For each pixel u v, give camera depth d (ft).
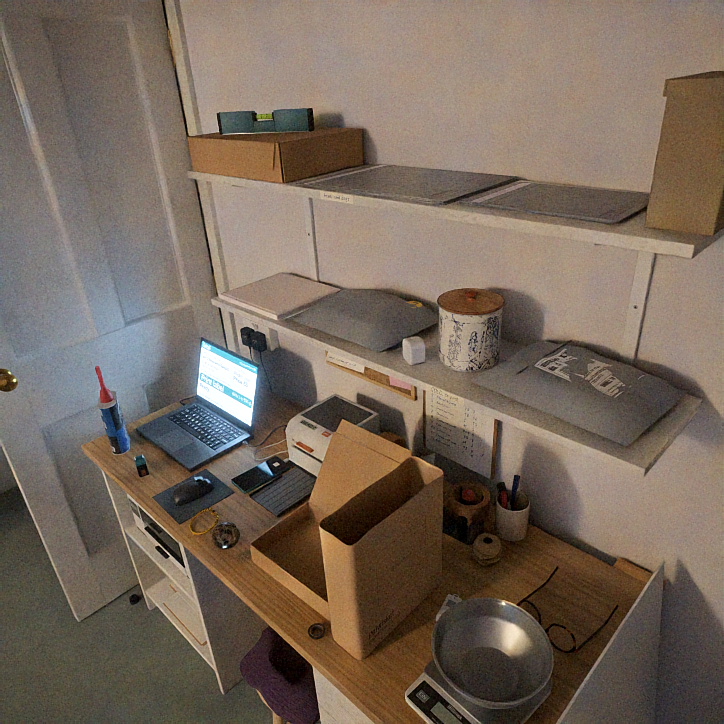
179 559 5.736
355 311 4.293
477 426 4.665
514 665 3.377
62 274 5.631
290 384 6.547
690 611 3.985
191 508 4.905
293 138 4.018
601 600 3.873
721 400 3.310
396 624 3.747
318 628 3.795
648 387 3.173
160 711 5.898
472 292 3.693
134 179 5.860
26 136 5.076
